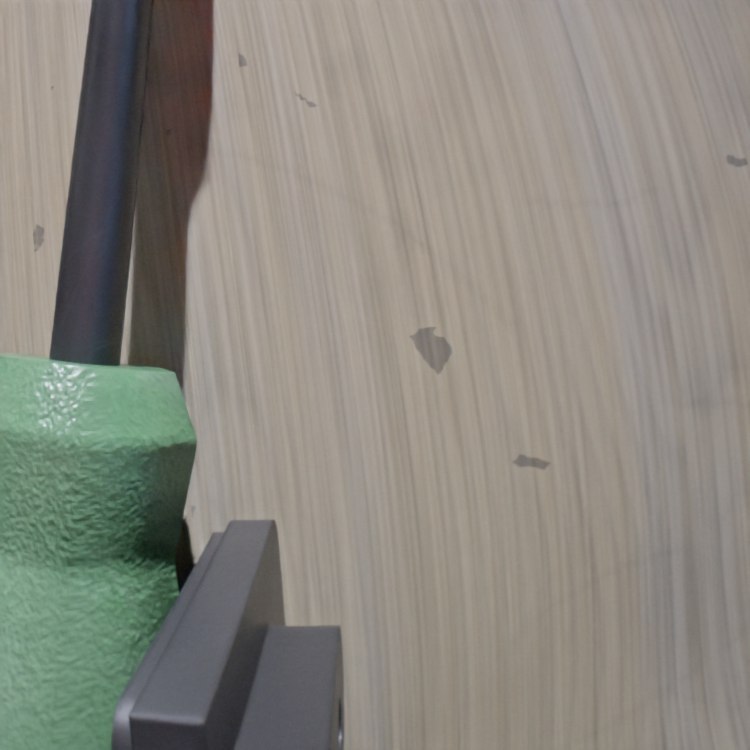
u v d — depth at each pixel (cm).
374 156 7.9
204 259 8.7
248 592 5.1
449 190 7.5
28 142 10.2
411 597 6.8
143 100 8.2
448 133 7.6
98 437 5.9
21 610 5.6
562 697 5.7
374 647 6.8
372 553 7.1
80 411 6.0
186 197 8.9
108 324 7.2
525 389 6.7
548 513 6.3
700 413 5.8
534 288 6.9
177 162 9.1
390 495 7.1
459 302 7.2
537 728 5.7
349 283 7.8
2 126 10.5
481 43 7.6
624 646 5.6
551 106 7.1
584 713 5.6
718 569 5.3
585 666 5.7
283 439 7.8
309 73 8.5
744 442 5.5
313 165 8.3
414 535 6.9
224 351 8.3
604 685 5.5
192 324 8.6
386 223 7.7
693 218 6.2
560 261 6.8
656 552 5.7
